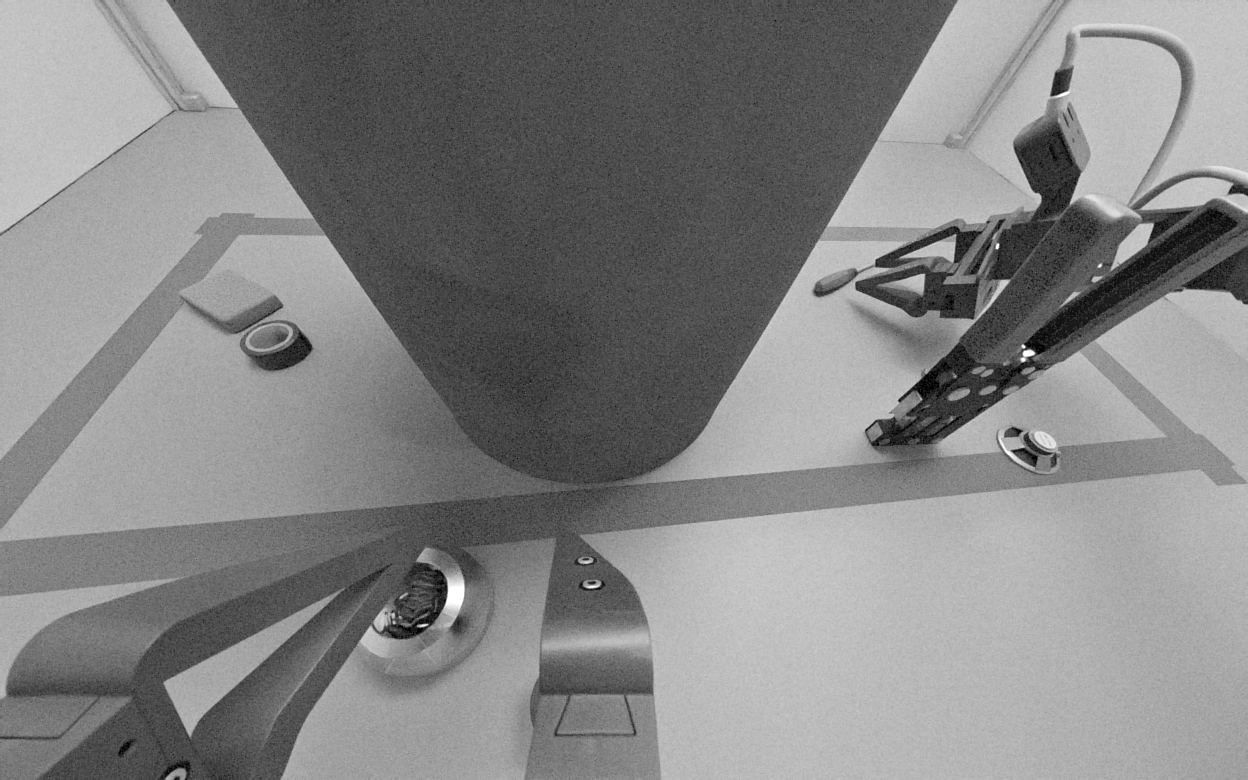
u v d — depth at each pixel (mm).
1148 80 499
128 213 419
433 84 82
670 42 77
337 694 206
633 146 92
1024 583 270
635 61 78
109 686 60
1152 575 281
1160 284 192
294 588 87
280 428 290
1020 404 367
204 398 299
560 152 91
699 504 283
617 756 55
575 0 70
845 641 240
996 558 279
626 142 91
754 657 231
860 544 276
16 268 360
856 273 451
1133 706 233
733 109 90
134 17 496
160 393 299
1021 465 324
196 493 258
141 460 268
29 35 412
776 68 86
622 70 79
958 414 292
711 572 257
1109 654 248
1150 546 294
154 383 303
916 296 384
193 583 79
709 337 168
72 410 284
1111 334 441
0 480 253
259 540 245
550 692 63
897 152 695
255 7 80
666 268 125
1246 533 308
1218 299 453
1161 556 290
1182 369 416
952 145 723
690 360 177
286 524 252
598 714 61
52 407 284
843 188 145
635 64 79
